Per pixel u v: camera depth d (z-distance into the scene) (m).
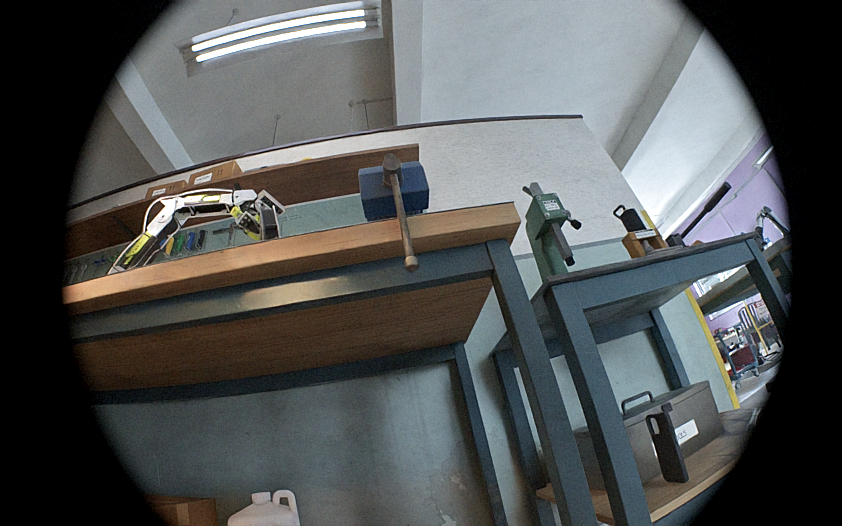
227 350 0.766
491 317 1.226
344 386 1.085
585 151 1.732
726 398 1.044
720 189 0.731
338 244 0.495
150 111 2.114
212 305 0.485
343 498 0.902
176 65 1.991
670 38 2.544
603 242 1.416
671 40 2.565
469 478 0.946
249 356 0.835
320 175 1.362
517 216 0.531
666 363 1.099
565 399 1.074
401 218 0.488
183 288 0.480
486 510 0.894
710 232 5.871
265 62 2.246
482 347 1.168
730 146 4.128
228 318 0.491
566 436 0.399
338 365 1.056
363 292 0.508
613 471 0.455
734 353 2.910
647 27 2.442
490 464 0.908
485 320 1.220
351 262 0.528
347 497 0.904
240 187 1.290
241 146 2.879
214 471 0.905
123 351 0.650
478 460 0.940
